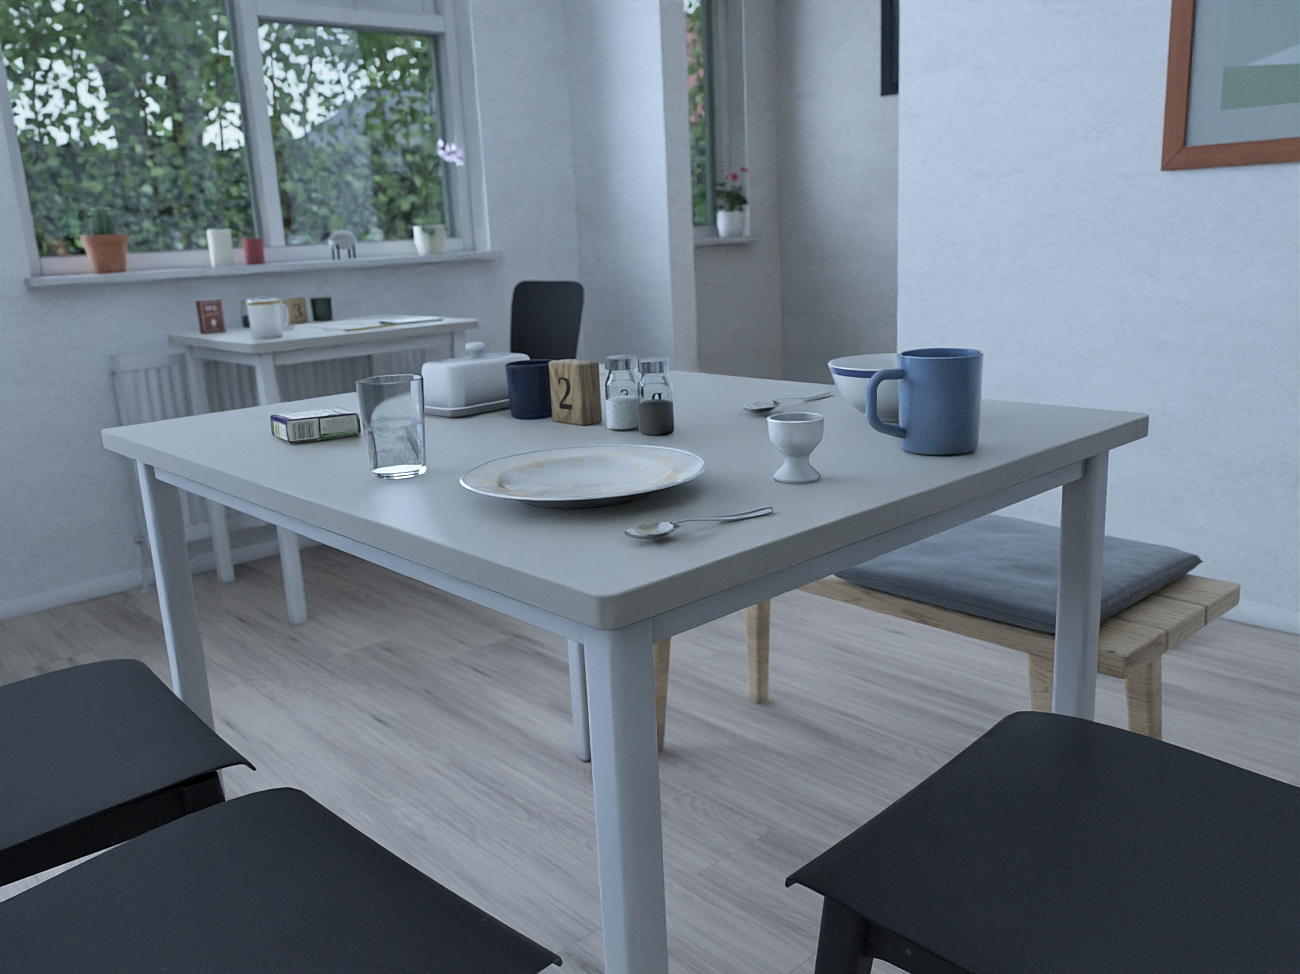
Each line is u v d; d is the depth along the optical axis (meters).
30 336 2.975
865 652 2.505
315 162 6.749
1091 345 2.727
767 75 4.721
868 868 0.902
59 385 3.041
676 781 1.963
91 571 3.170
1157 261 2.567
